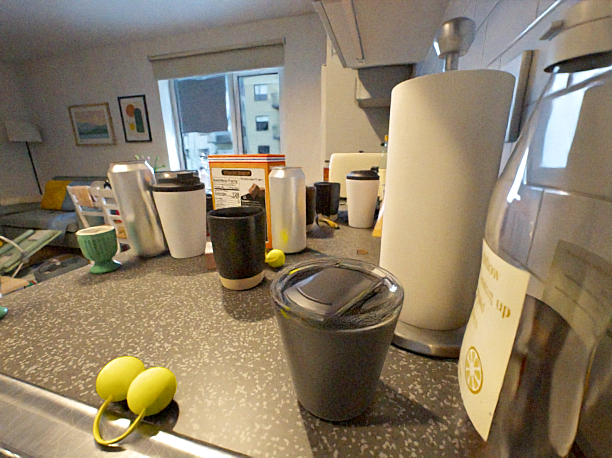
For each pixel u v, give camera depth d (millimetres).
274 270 402
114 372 176
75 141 3448
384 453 152
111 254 395
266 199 472
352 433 163
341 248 498
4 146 3391
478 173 202
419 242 227
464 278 229
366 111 1904
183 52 2694
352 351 137
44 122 3539
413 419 172
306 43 2419
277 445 156
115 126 3241
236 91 2906
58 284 358
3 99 3346
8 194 3463
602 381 146
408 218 229
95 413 171
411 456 150
